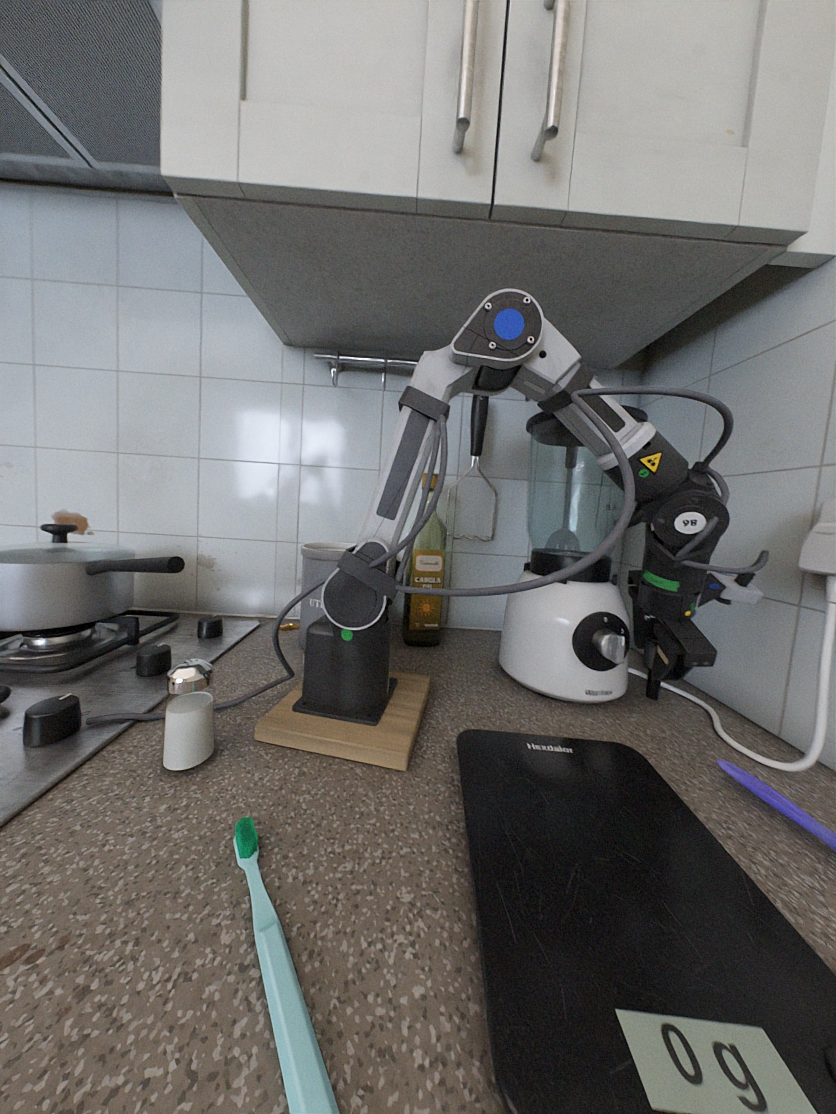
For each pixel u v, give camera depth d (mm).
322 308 499
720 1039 137
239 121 307
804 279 376
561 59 268
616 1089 124
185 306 613
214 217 350
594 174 316
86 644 472
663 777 303
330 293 463
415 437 325
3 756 272
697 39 316
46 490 633
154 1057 135
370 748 294
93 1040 138
